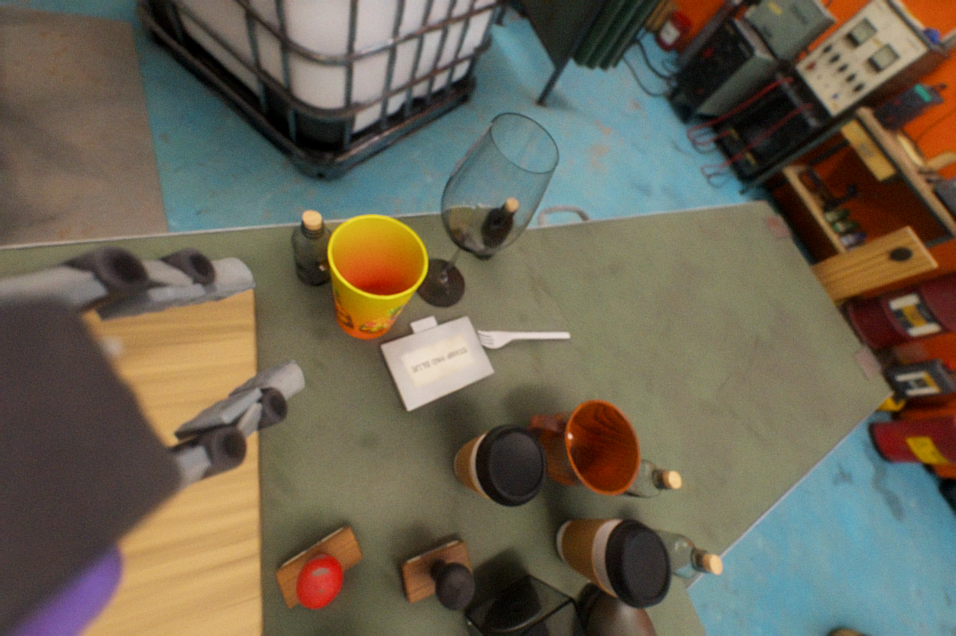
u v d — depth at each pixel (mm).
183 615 250
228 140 1440
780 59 2654
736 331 662
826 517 1919
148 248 343
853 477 2132
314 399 348
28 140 1173
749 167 2942
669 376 554
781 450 586
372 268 373
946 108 2320
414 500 348
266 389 129
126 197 1219
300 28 1034
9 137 1156
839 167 2801
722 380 596
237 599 263
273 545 296
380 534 327
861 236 2633
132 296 95
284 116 1356
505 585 350
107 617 237
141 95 1371
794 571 1701
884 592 1873
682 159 2812
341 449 341
